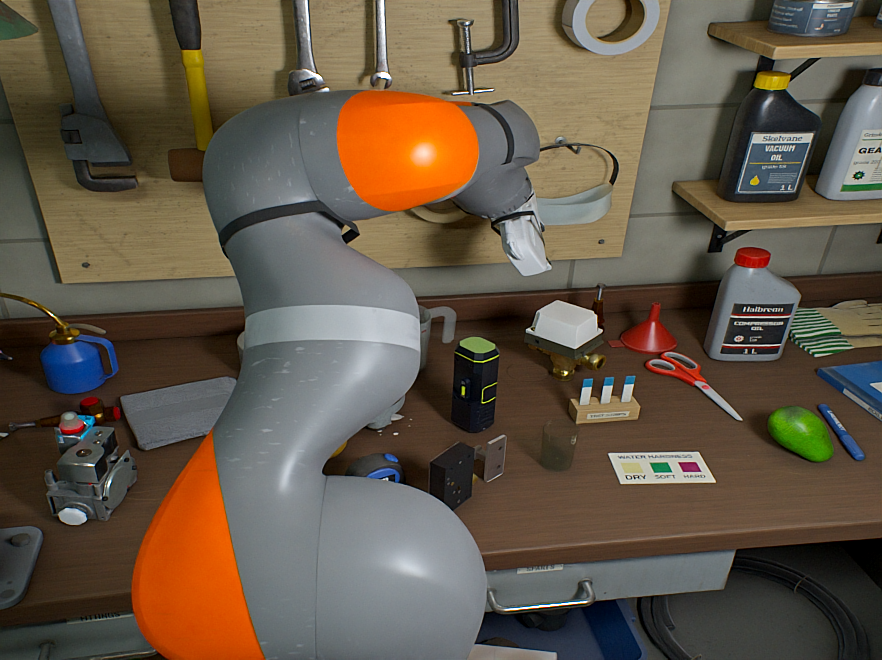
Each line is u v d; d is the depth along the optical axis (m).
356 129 0.723
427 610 0.625
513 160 1.122
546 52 1.337
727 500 1.181
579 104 1.395
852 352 1.537
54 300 1.492
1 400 1.372
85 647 1.111
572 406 1.336
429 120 0.732
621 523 1.136
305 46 1.244
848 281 1.695
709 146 1.497
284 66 1.293
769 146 1.370
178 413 1.314
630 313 1.656
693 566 1.200
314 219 0.757
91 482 1.102
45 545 1.093
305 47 1.245
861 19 1.377
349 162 0.727
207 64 1.276
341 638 0.611
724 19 1.370
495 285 1.605
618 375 1.457
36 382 1.418
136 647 1.126
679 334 1.585
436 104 0.746
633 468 1.234
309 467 0.672
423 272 1.565
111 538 1.103
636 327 1.541
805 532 1.147
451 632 0.646
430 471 1.108
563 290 1.620
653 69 1.379
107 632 1.101
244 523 0.629
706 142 1.492
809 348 1.533
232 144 0.766
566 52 1.342
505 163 1.054
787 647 1.756
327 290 0.693
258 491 0.641
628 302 1.648
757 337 1.469
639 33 1.268
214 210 0.768
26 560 1.054
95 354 1.378
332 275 0.702
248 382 0.688
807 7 1.238
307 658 0.615
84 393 1.391
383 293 0.707
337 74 1.311
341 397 0.673
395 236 1.489
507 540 1.105
